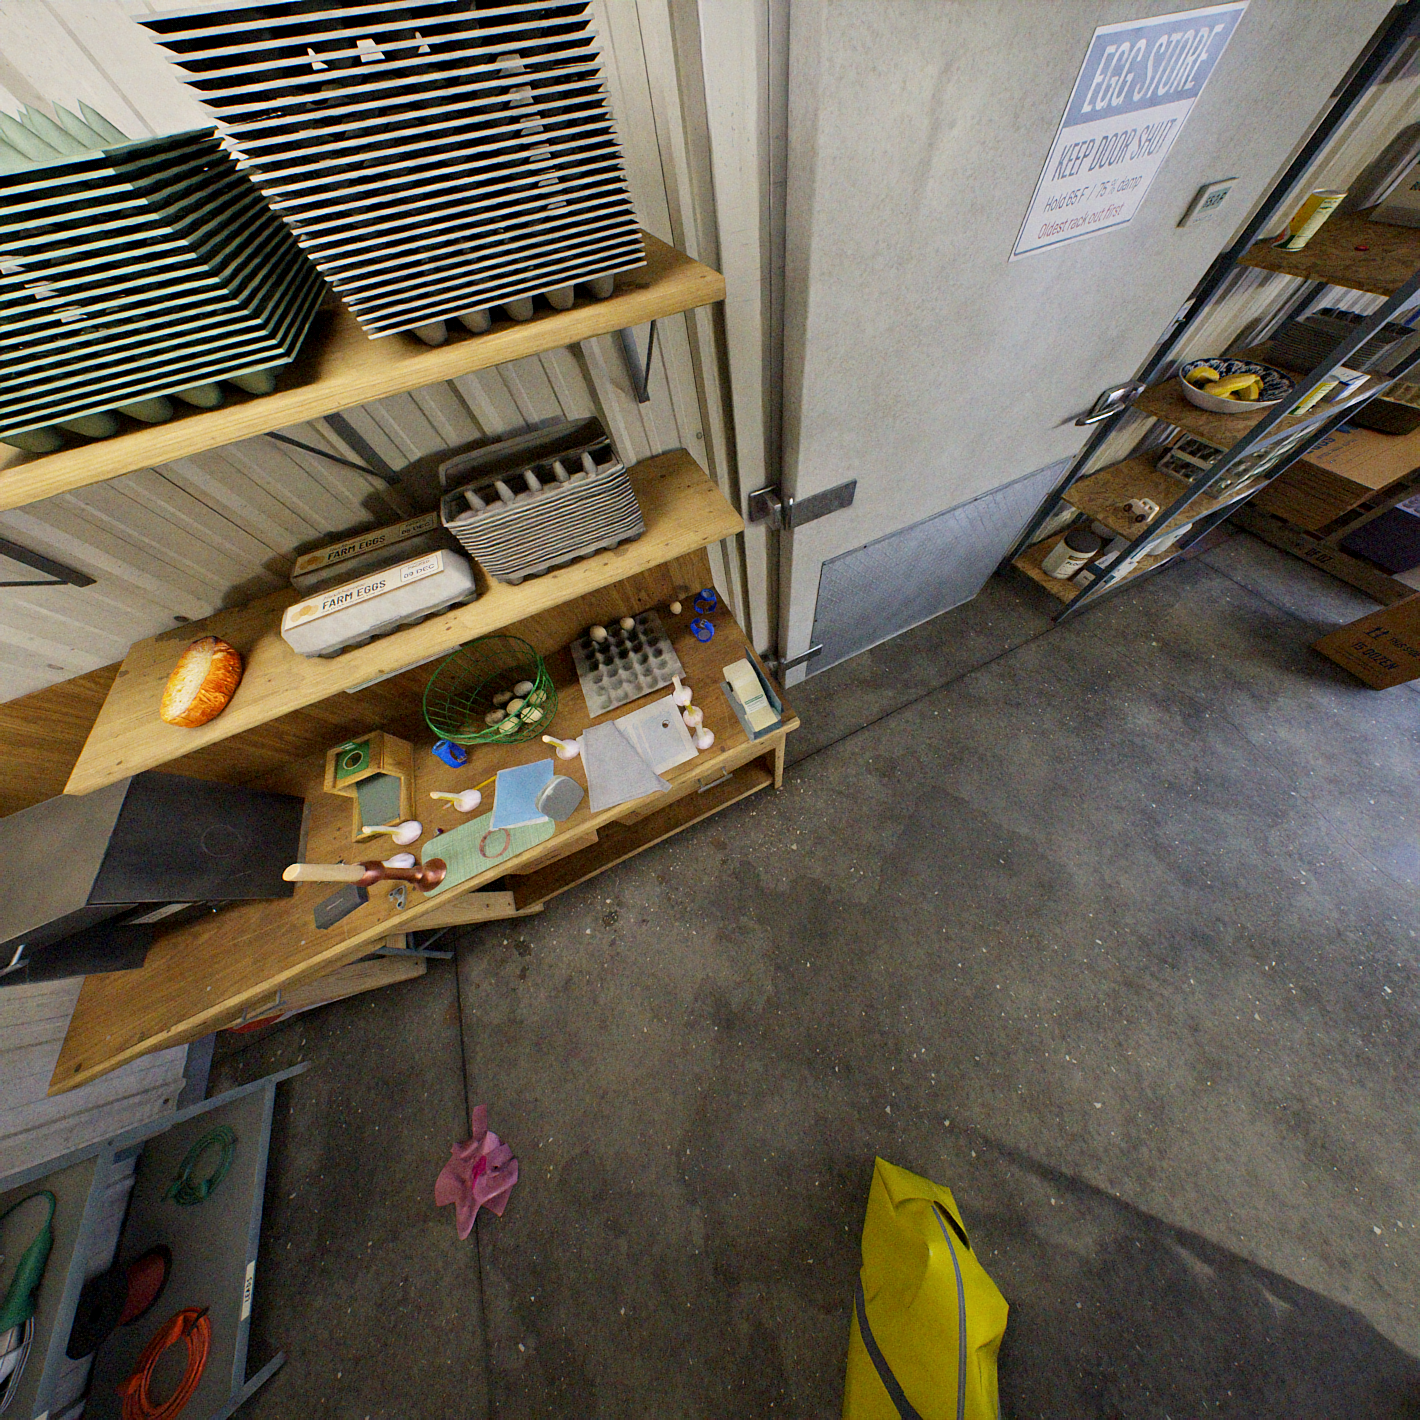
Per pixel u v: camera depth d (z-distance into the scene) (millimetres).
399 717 1090
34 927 590
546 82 298
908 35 474
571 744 970
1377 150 1079
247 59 247
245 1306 1036
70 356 293
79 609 635
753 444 918
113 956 792
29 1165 1043
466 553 718
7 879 633
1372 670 1743
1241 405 1263
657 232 595
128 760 559
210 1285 1051
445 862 881
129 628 685
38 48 335
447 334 403
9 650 622
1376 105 963
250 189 392
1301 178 976
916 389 893
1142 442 1878
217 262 299
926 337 802
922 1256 908
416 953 1350
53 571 571
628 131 508
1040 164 647
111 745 575
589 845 1505
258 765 1002
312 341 429
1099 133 648
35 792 802
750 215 604
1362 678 1778
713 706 1029
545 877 1459
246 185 380
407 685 1016
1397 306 924
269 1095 1257
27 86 343
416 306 352
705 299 431
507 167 472
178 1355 994
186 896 712
